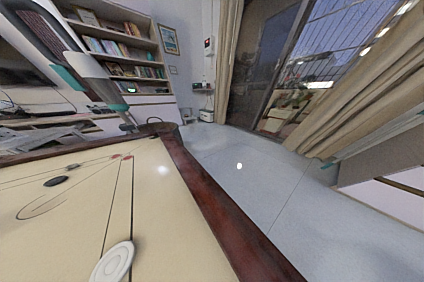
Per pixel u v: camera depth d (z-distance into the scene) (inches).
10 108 30.45
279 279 3.49
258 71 48.03
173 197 6.80
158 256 4.35
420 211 16.84
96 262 4.19
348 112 25.40
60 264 4.14
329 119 31.61
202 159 39.43
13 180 8.08
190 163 9.22
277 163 37.32
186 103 80.85
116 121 49.51
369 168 22.43
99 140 13.60
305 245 17.22
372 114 22.92
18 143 21.94
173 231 5.13
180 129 71.76
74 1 30.39
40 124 38.95
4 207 6.18
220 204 5.83
